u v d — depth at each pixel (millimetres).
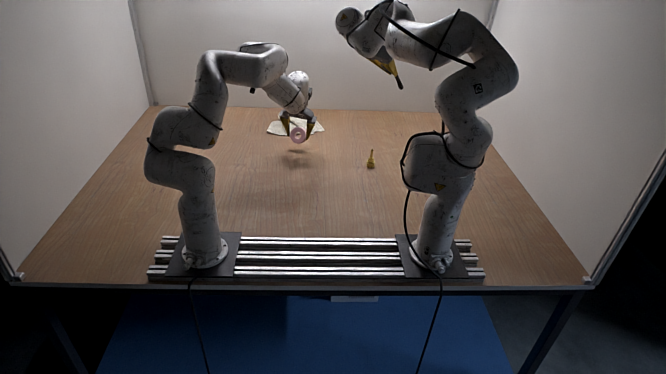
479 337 1700
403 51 820
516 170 1609
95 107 1487
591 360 1879
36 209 1165
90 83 1447
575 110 1249
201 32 1831
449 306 1832
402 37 817
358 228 1302
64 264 1110
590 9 1180
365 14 983
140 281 1075
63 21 1270
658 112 939
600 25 1138
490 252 1236
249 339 1643
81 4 1370
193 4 1761
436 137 890
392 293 1139
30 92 1126
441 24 763
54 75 1235
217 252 1099
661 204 2410
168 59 1894
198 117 944
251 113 1986
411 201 1438
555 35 1355
